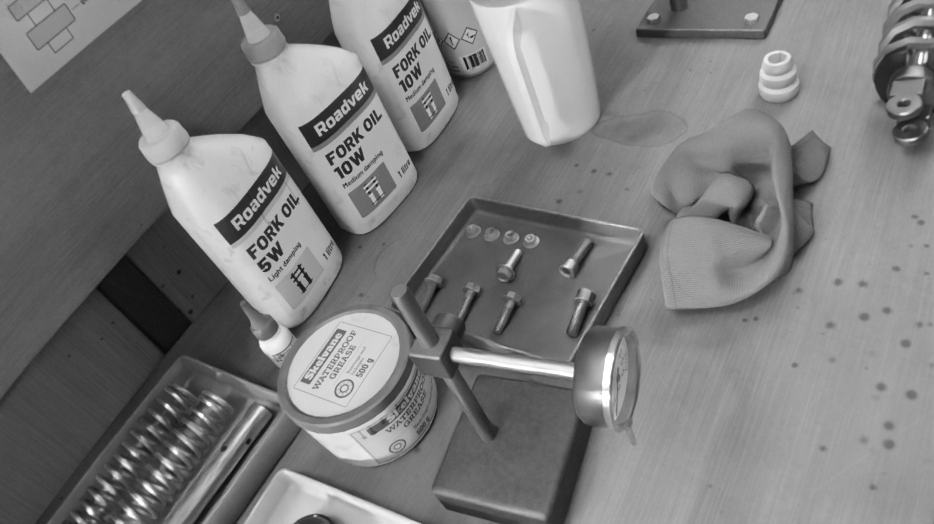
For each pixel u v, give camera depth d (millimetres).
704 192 585
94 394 740
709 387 546
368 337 586
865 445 481
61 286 654
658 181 638
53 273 646
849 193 619
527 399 550
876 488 460
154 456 668
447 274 710
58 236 644
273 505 594
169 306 790
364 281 747
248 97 785
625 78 823
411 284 698
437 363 454
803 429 502
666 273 581
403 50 790
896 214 589
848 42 741
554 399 543
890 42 640
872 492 460
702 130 728
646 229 667
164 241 777
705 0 849
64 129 632
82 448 737
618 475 525
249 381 667
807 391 519
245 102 783
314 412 554
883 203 600
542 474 507
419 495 567
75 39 623
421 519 554
